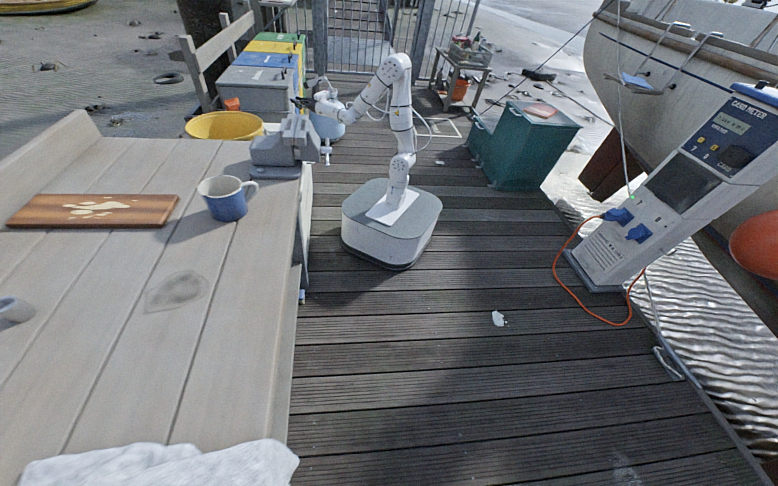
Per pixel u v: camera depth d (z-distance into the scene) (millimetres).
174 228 614
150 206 629
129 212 610
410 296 1527
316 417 1100
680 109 1749
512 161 2089
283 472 385
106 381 397
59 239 563
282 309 511
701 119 1621
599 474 1040
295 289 1199
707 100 1578
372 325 1391
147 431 362
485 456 1056
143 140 846
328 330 1354
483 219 2031
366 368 1247
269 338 463
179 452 344
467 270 1687
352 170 2318
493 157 2334
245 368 428
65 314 457
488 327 1438
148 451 335
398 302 1495
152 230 601
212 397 396
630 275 1581
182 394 402
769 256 1111
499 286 1625
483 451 1066
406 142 1309
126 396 387
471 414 1154
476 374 1268
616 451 1097
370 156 2496
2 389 375
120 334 451
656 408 1224
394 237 1419
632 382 1298
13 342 419
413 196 1643
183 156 803
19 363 400
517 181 2245
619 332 1481
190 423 372
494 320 1468
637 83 1784
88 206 611
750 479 1053
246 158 823
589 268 1686
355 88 3659
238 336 461
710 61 1545
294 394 1149
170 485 303
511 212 2118
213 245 588
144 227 599
